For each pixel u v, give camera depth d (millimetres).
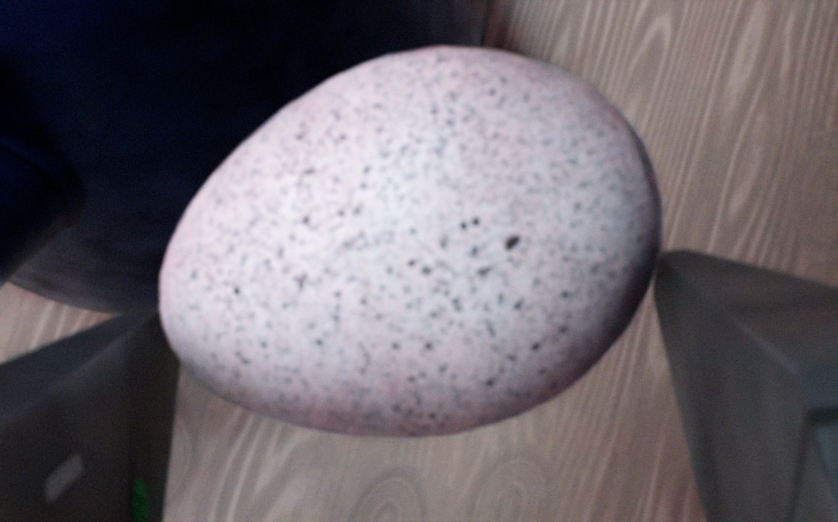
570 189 179
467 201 175
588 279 182
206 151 292
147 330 199
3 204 274
